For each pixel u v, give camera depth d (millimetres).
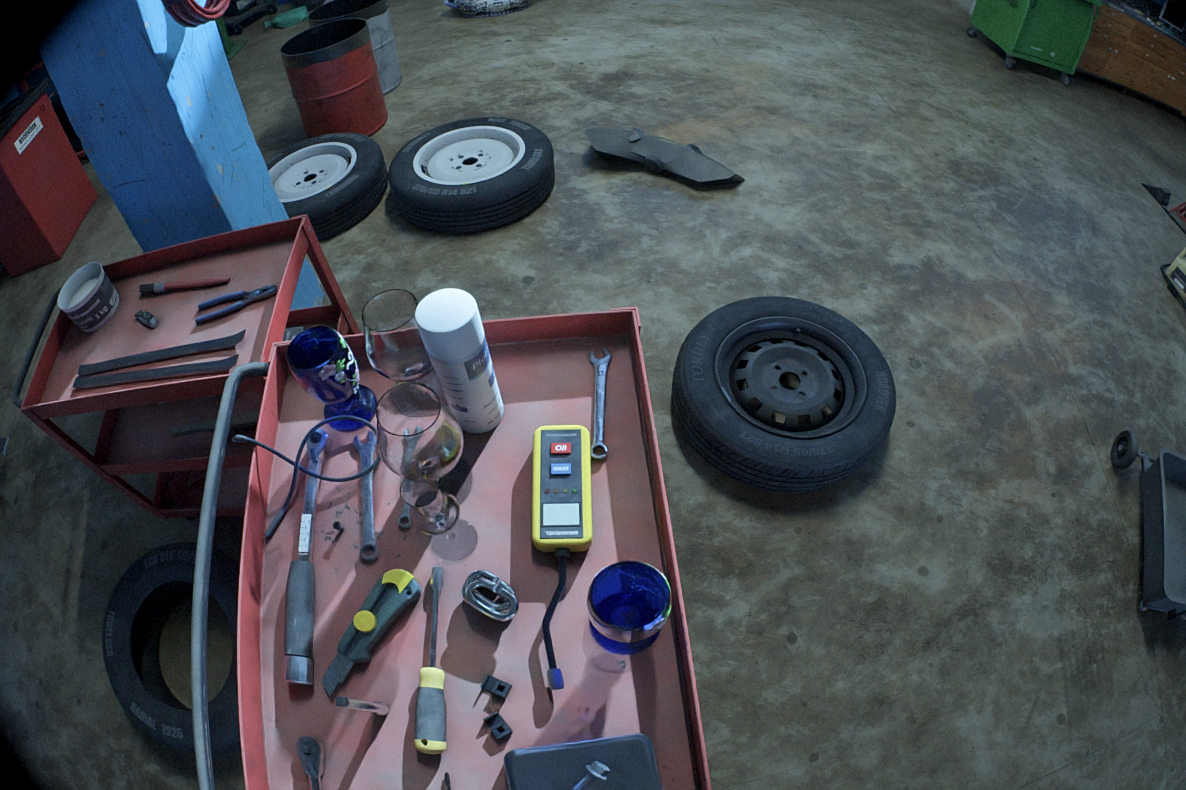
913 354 1873
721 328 1675
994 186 2410
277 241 1125
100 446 1142
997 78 3141
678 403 1618
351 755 584
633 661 662
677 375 1622
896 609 1462
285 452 777
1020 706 1305
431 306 629
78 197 2167
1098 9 2628
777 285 1993
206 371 950
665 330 1882
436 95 2603
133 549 1447
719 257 2048
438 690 614
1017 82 3167
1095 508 1604
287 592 649
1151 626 1389
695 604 1471
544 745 608
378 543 720
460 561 714
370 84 2230
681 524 1575
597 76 2689
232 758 1180
